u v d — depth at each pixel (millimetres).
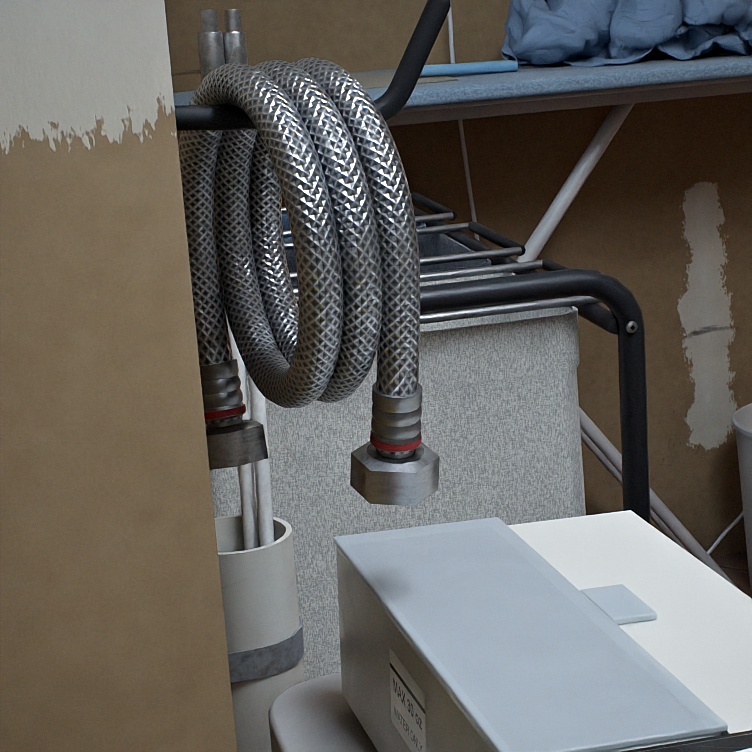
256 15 2601
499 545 777
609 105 2766
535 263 1554
